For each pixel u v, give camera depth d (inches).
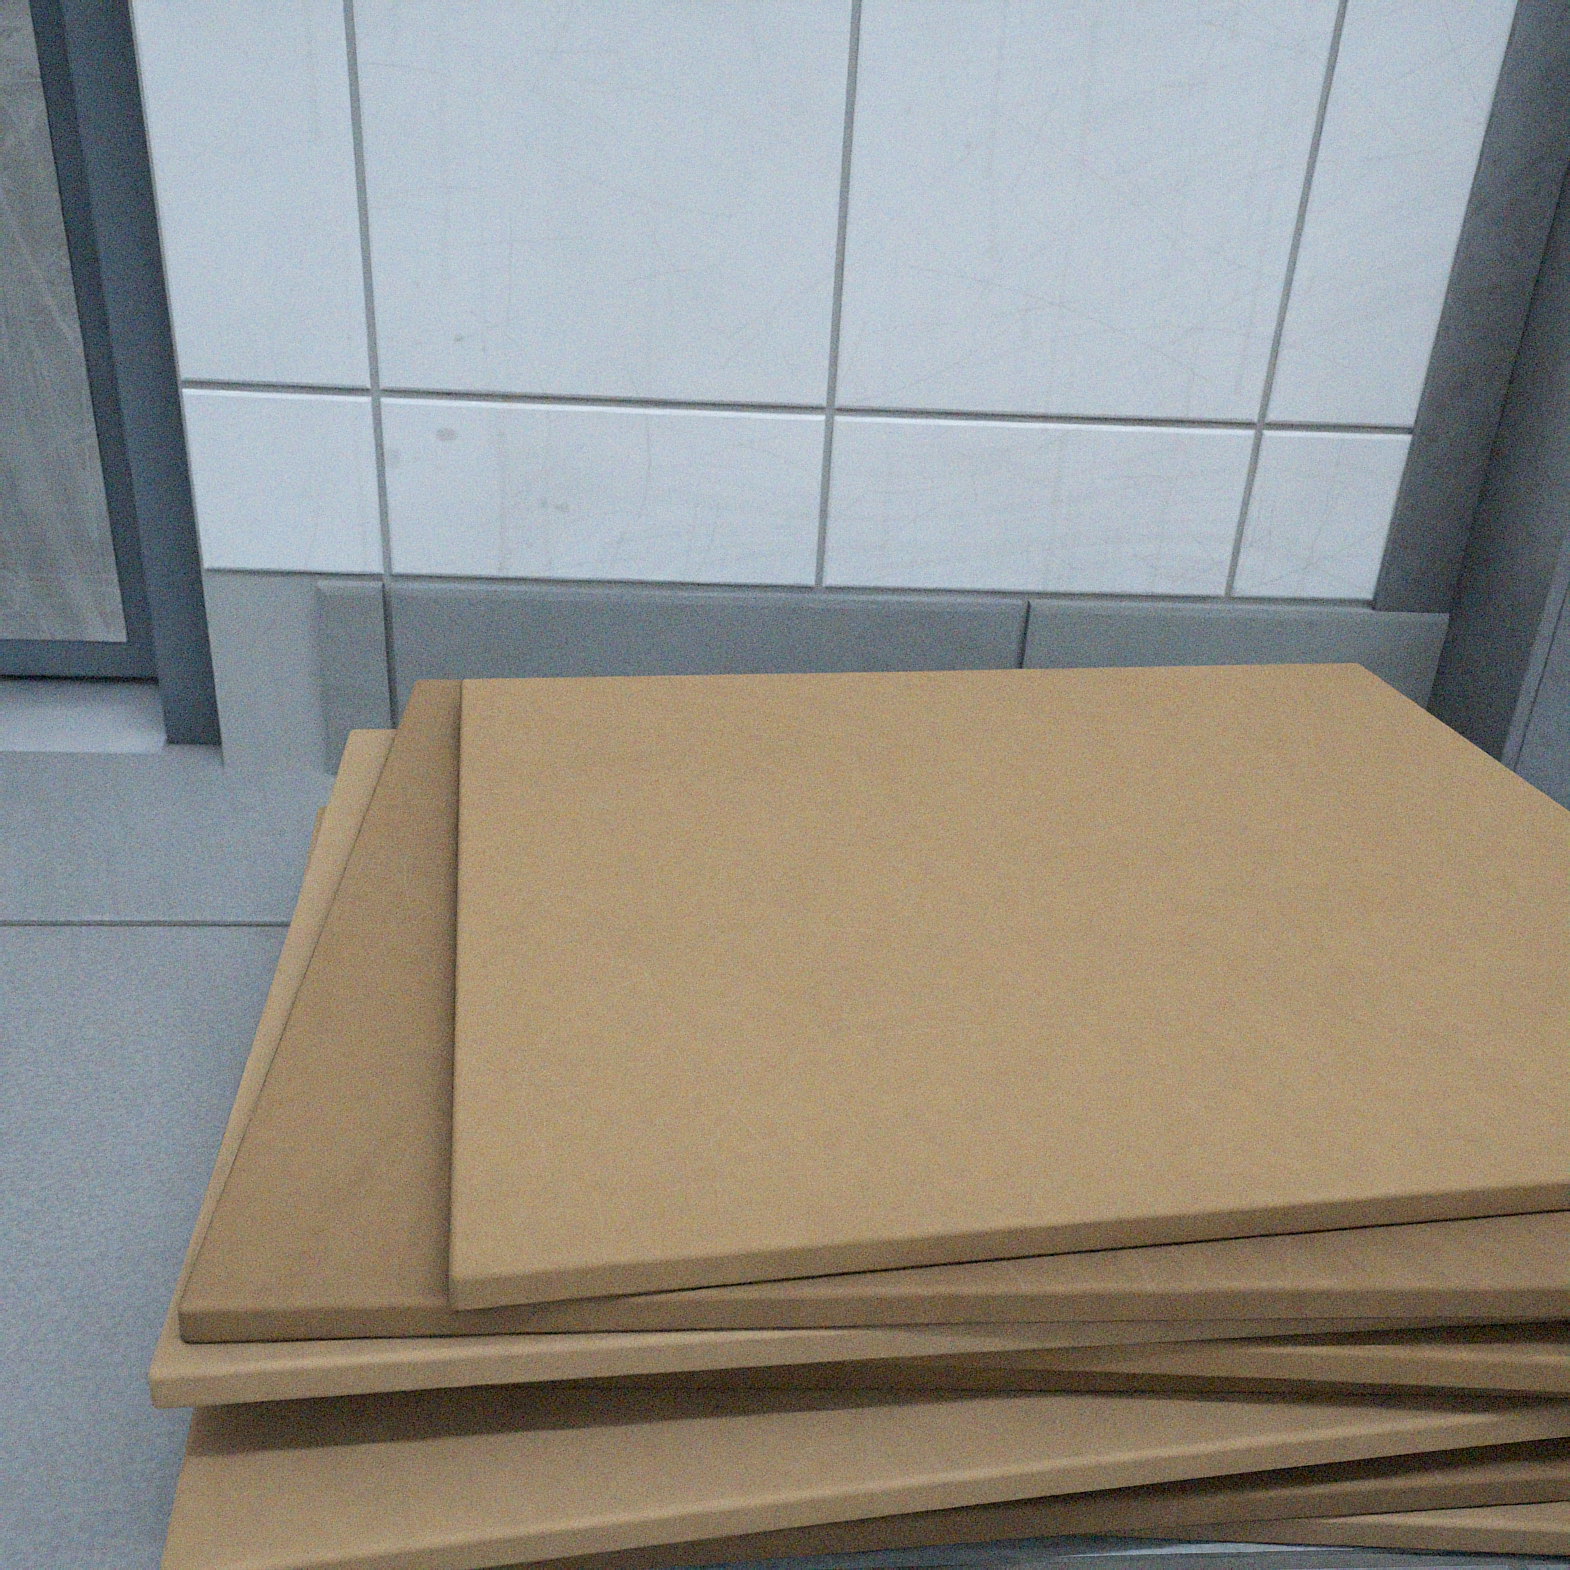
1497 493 27.95
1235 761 22.52
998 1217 13.34
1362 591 29.37
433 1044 15.88
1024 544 28.40
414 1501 12.98
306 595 27.83
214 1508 12.84
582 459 27.05
